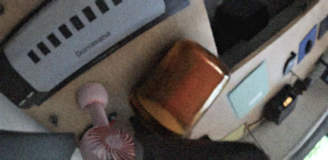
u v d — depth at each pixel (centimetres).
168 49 43.9
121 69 41.4
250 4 128.6
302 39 86.2
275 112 100.3
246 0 133.1
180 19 40.7
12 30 24.2
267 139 113.3
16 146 5.7
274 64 83.9
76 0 23.6
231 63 165.6
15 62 23.2
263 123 121.6
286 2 179.8
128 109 49.3
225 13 136.3
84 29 26.0
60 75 28.5
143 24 31.5
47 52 25.1
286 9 182.0
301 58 97.7
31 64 24.8
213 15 147.5
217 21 152.8
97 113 34.8
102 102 38.4
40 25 23.1
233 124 99.8
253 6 126.1
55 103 38.5
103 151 26.3
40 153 7.2
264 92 93.9
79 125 45.1
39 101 33.4
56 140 8.7
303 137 100.2
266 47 73.2
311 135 108.7
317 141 101.5
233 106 85.6
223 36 165.6
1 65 22.4
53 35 24.2
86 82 39.3
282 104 97.9
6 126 27.0
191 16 41.4
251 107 96.4
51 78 27.7
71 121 43.3
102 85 40.8
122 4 26.4
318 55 116.4
